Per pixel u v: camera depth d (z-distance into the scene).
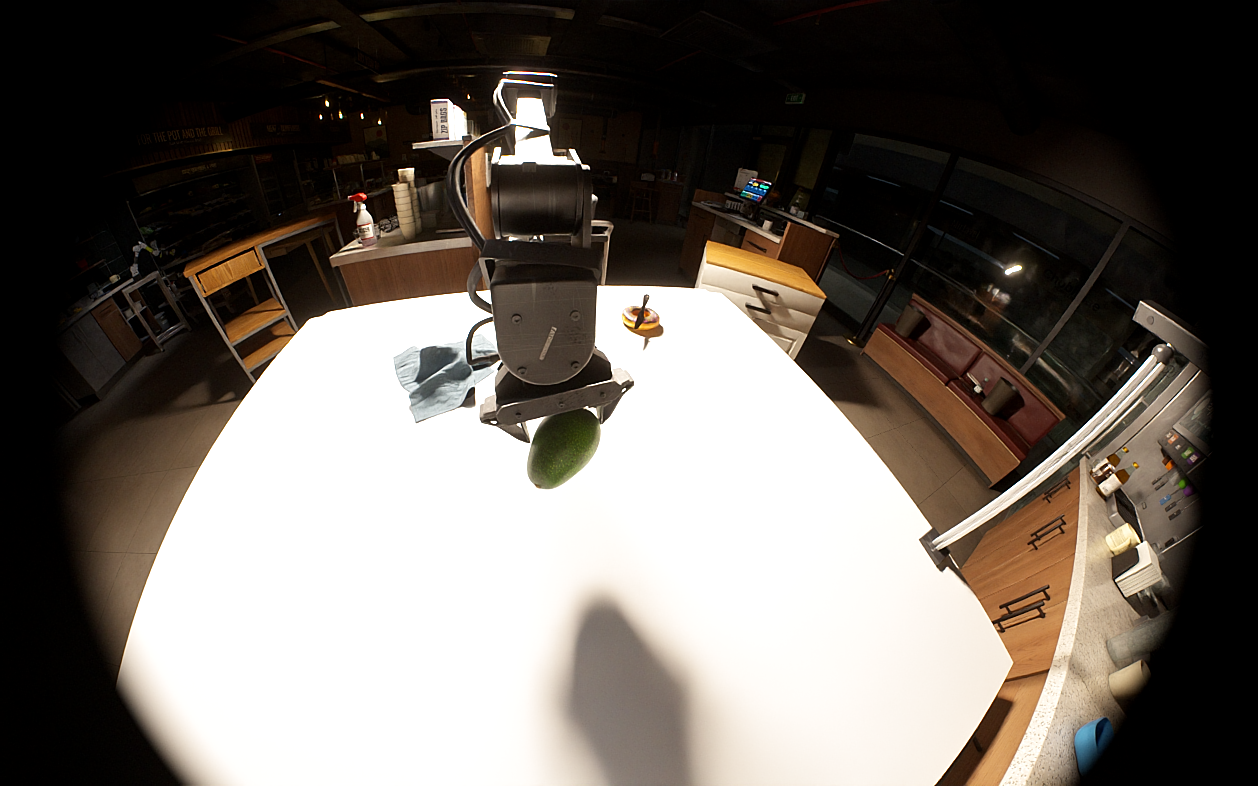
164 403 1.074
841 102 2.442
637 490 0.438
